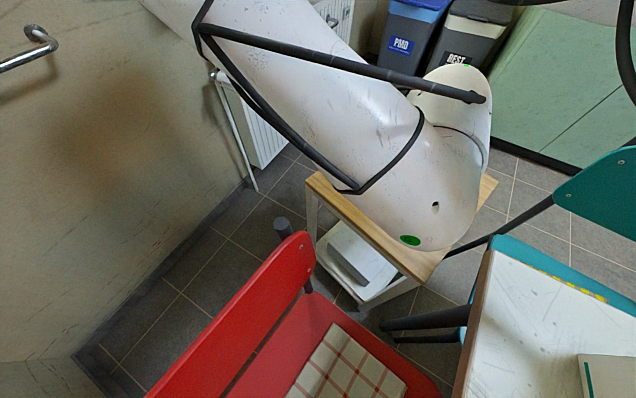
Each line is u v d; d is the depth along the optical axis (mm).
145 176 752
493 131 1376
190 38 186
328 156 217
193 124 819
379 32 1830
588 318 302
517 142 1351
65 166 561
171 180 847
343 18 1140
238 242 1120
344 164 215
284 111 205
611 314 305
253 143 992
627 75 167
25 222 545
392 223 251
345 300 991
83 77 516
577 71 1013
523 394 260
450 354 896
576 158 1254
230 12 163
